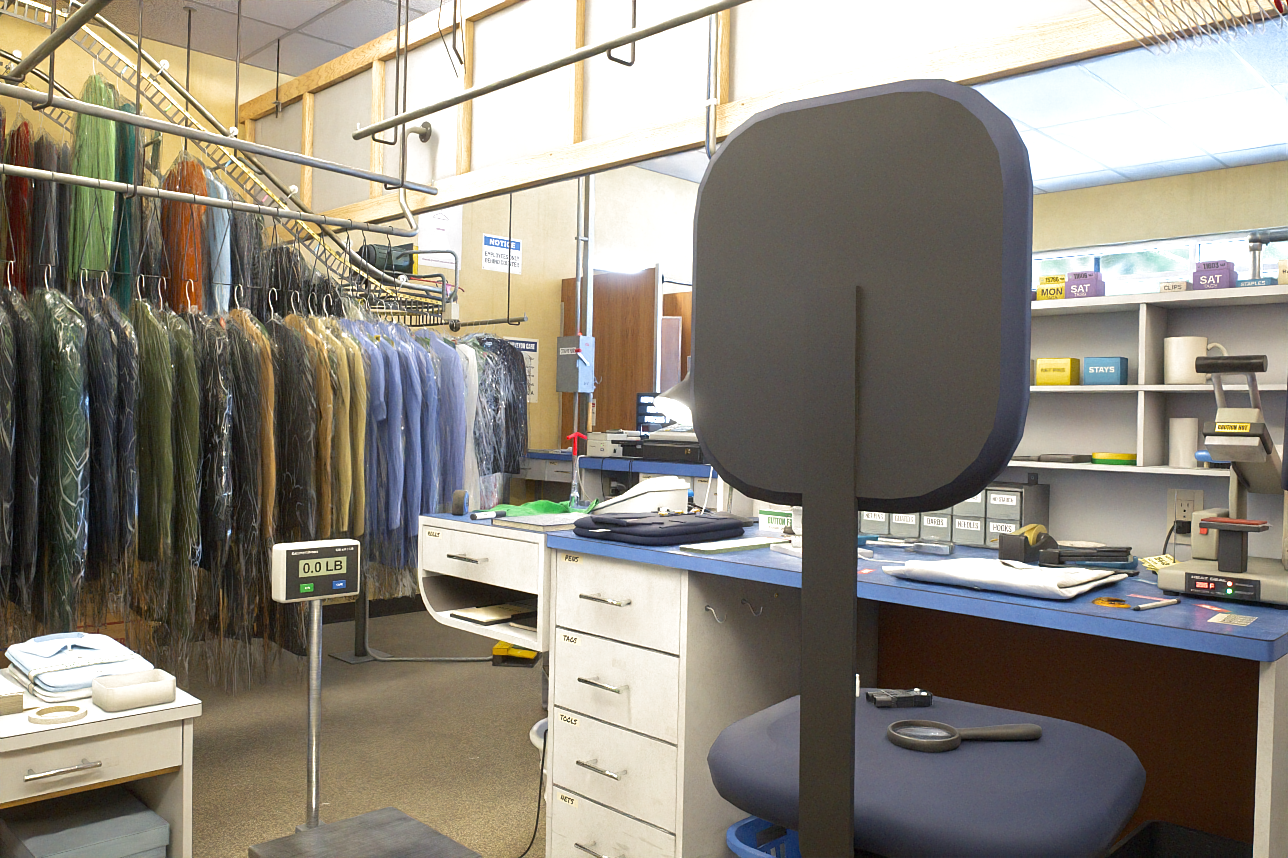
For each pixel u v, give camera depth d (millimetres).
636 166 6966
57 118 4102
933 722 1227
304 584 2543
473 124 3658
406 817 2629
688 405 2525
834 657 997
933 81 954
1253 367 1583
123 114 2450
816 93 2549
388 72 4081
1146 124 5711
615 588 2241
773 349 1043
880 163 974
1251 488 1794
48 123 4408
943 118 937
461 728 3650
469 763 3284
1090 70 4869
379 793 3003
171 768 2110
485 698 4046
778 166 1042
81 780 1967
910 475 953
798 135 1028
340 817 2815
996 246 906
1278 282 1890
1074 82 5045
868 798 1037
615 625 2239
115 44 4596
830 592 999
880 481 971
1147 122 5673
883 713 1310
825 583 1002
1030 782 1062
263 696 3993
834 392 993
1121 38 2020
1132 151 6280
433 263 5833
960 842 973
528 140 3431
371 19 4435
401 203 3719
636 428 5703
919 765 1111
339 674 4361
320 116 4485
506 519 2530
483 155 3612
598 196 6737
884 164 972
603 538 2275
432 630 5296
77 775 1962
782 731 1226
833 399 994
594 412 5565
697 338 1100
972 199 920
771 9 2701
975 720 1284
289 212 3263
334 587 2601
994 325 907
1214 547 1772
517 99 3477
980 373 914
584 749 2306
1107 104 5376
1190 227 6775
